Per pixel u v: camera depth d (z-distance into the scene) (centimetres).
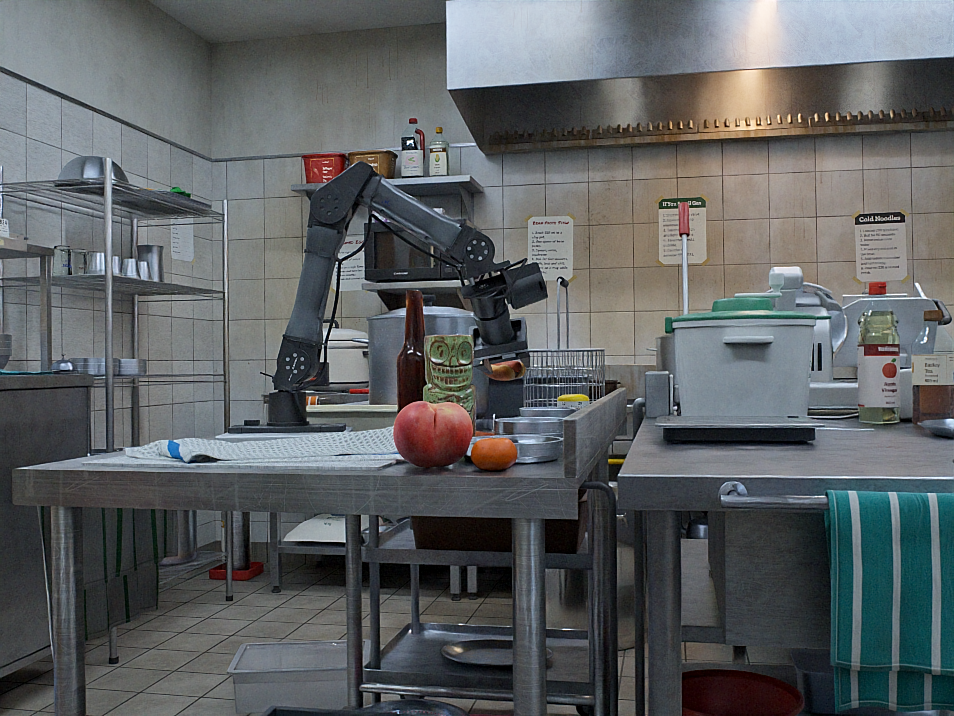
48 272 297.8
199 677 290.4
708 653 309.3
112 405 304.6
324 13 430.9
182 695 274.4
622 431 214.5
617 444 369.9
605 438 144.0
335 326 414.1
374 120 451.4
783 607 108.1
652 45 350.4
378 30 451.1
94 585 135.5
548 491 101.7
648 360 424.3
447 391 128.6
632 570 315.0
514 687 104.9
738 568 109.2
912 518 92.3
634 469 108.5
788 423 139.0
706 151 419.3
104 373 312.7
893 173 403.2
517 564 104.3
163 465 115.8
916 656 92.4
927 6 330.8
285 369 151.9
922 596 92.2
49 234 343.2
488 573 432.1
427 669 236.1
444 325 193.0
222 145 467.4
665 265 422.9
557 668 235.7
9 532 259.1
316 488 107.0
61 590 115.6
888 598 92.4
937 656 91.4
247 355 463.7
